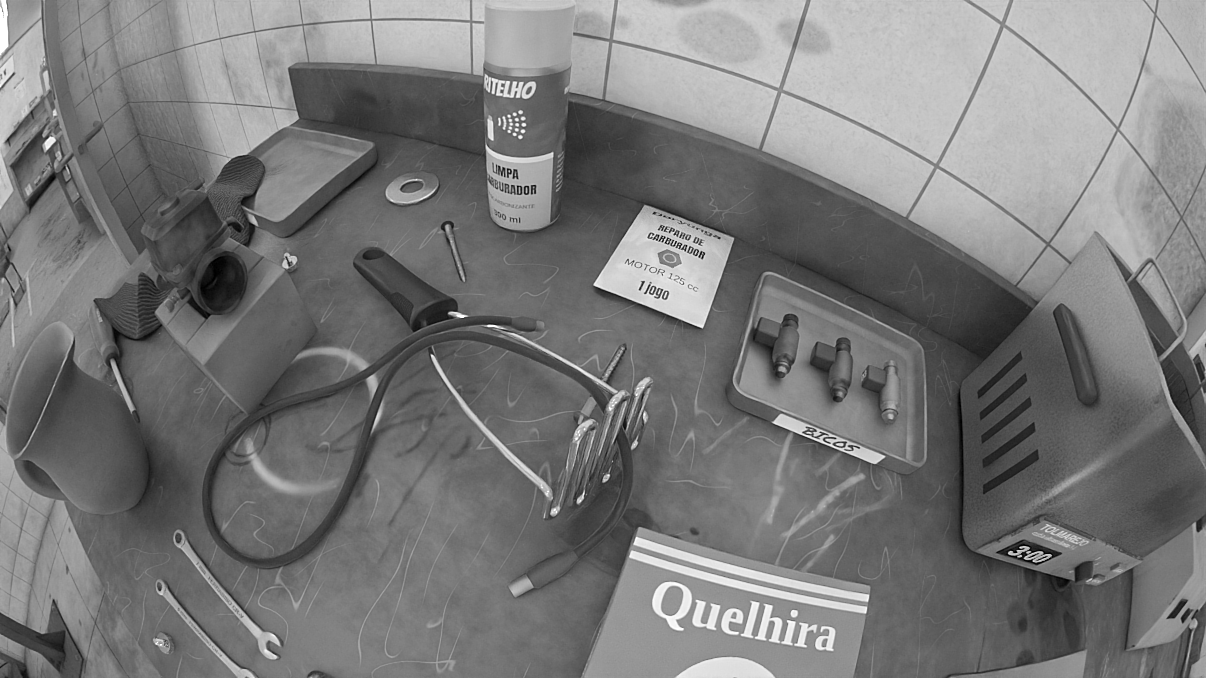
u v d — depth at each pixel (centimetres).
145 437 22.9
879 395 33.0
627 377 32.1
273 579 20.3
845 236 36.9
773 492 28.0
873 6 22.8
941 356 37.2
